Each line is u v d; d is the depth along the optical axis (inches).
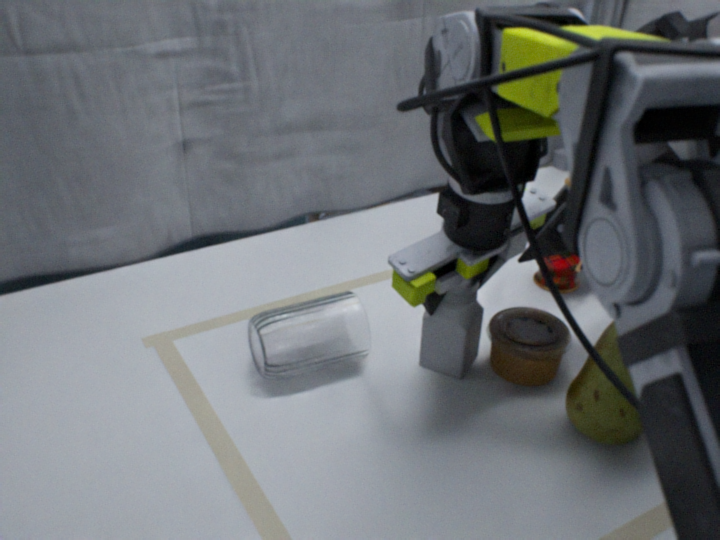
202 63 31.66
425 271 21.88
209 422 24.12
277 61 32.90
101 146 30.19
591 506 21.40
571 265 30.63
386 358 27.43
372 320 29.64
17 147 29.14
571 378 26.64
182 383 25.85
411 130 38.60
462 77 18.52
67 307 29.94
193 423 24.08
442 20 19.53
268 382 26.03
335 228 36.80
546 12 17.59
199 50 31.35
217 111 32.86
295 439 23.54
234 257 33.94
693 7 37.50
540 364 25.58
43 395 25.13
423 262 22.02
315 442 23.44
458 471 22.49
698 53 12.34
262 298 30.90
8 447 22.93
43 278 43.90
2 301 30.22
